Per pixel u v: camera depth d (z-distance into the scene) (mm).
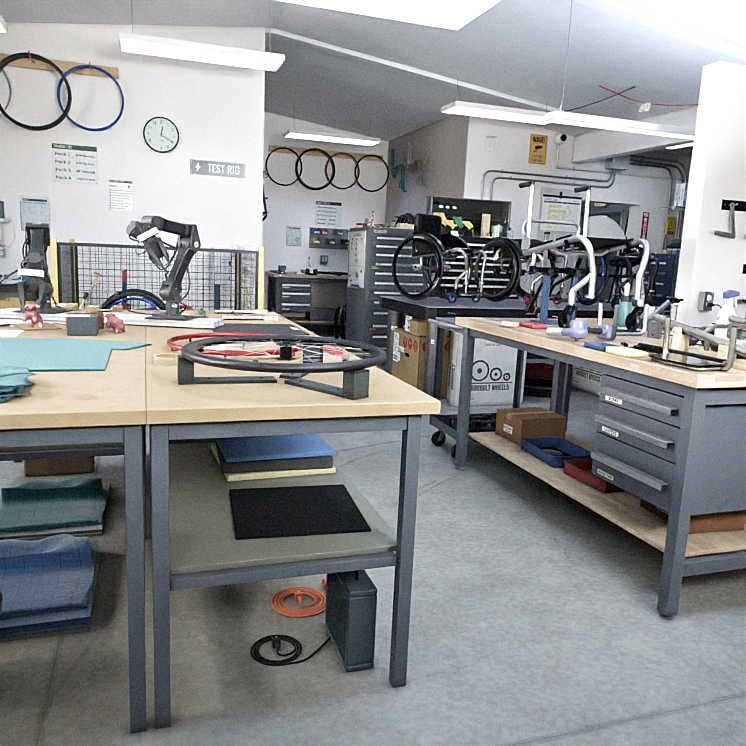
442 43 5867
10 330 2771
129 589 1651
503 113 6807
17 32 5535
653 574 2742
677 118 6640
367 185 10311
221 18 5792
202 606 2343
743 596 2592
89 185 5908
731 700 1963
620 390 2613
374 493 3522
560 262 8478
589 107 6998
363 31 5888
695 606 2498
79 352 2283
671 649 2210
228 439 2586
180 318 3120
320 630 2228
